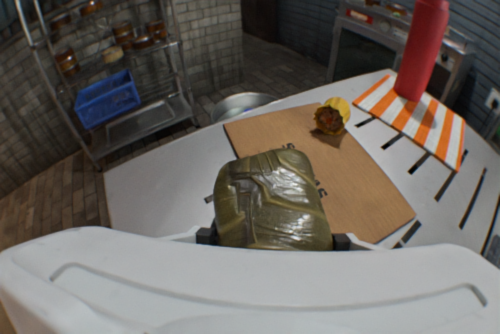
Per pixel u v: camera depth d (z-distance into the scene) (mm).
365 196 179
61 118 1261
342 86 307
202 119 1651
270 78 2040
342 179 192
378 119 255
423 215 166
